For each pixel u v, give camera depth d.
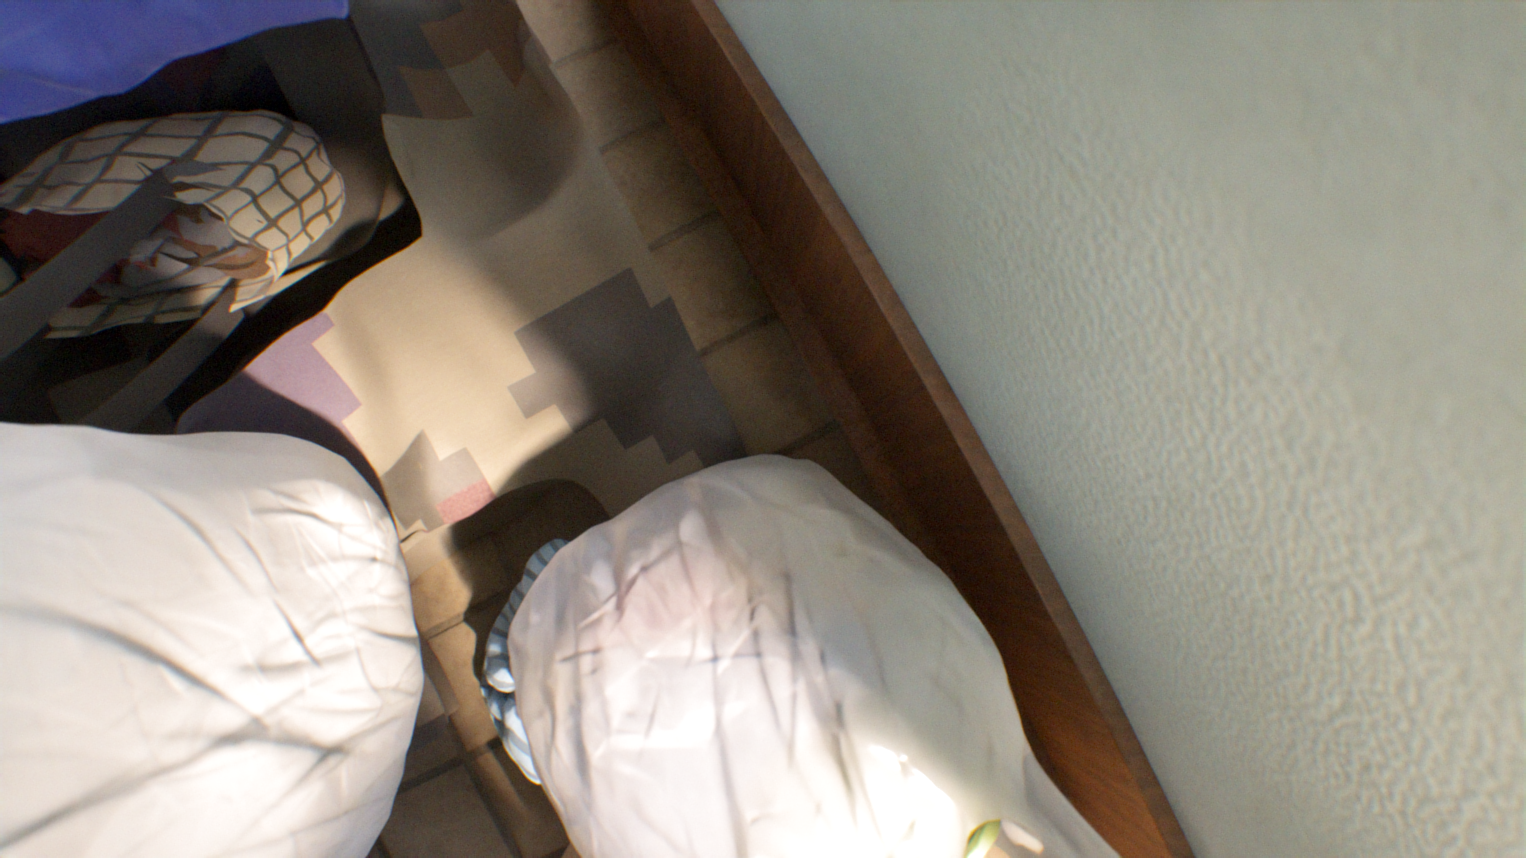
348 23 0.419
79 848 0.182
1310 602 0.200
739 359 0.580
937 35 0.246
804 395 0.576
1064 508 0.342
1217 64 0.147
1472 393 0.125
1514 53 0.093
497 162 0.461
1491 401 0.122
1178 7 0.149
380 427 0.457
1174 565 0.269
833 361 0.577
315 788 0.298
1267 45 0.133
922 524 0.559
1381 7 0.108
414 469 0.449
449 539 0.517
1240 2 0.134
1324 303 0.151
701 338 0.583
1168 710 0.328
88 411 0.460
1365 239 0.134
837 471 0.568
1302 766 0.237
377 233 0.527
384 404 0.437
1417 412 0.139
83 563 0.206
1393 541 0.160
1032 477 0.362
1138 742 0.380
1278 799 0.262
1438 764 0.172
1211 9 0.141
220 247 0.443
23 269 0.454
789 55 0.381
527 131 0.450
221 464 0.316
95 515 0.220
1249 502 0.210
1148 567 0.289
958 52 0.240
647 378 0.463
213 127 0.459
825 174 0.426
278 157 0.456
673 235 0.595
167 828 0.216
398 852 0.525
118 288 0.462
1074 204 0.225
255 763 0.261
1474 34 0.097
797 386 0.577
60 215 0.424
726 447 0.463
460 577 0.556
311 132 0.495
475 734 0.539
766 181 0.502
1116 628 0.346
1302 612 0.206
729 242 0.594
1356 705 0.197
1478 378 0.123
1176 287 0.199
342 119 0.518
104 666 0.199
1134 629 0.327
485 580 0.556
